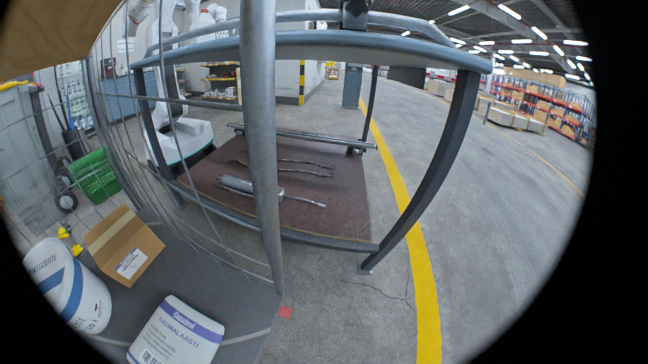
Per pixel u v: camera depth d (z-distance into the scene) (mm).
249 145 98
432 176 264
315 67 4168
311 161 945
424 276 338
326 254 571
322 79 6282
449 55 169
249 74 80
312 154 1020
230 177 698
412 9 7403
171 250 368
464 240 404
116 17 1608
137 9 392
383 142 1649
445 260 361
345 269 485
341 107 3041
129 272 190
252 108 86
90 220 382
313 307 332
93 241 163
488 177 766
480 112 2701
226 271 351
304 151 1056
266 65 80
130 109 2118
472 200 632
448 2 4703
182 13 3189
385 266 457
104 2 75
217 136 1744
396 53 214
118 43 1850
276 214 126
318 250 595
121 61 2027
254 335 160
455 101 217
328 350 150
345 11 224
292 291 403
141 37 2331
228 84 3419
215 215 761
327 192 694
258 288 310
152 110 2671
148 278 229
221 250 560
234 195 657
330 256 559
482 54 10063
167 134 1086
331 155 1007
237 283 317
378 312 260
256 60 77
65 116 846
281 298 283
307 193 692
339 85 6310
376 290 358
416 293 279
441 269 329
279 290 255
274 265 170
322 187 729
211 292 267
